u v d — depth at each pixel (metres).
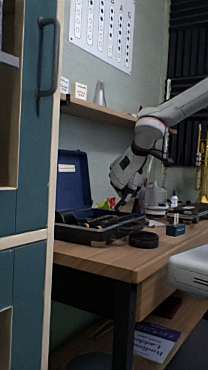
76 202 1.296
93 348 1.470
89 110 1.343
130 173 1.044
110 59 1.751
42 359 0.588
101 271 0.788
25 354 0.548
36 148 0.535
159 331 1.637
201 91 0.900
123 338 0.794
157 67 2.290
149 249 0.935
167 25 2.316
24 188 0.519
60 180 1.216
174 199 1.857
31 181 0.531
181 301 2.032
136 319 0.825
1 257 0.489
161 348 1.487
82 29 1.525
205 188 1.927
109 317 0.825
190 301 2.040
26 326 0.545
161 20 2.291
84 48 1.549
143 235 1.015
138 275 0.743
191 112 0.930
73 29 1.469
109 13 1.711
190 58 2.208
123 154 1.089
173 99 0.942
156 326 1.687
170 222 1.293
